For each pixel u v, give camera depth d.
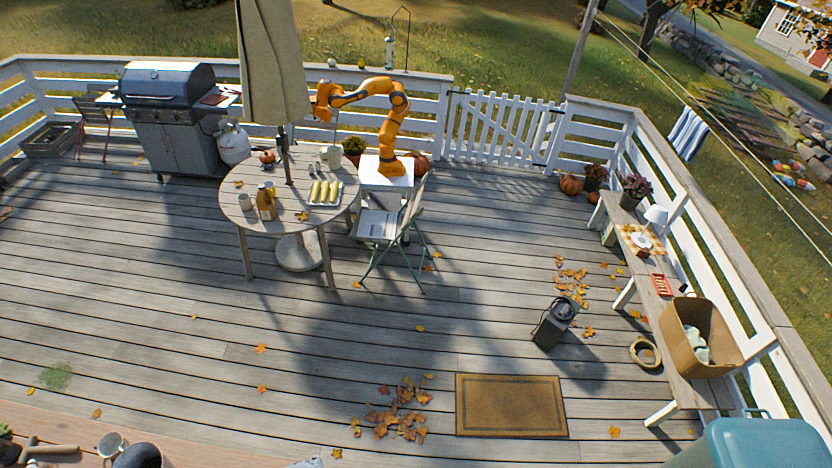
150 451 1.129
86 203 3.236
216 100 3.035
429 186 3.897
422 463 2.071
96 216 3.132
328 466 2.000
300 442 2.074
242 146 3.424
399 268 3.102
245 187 2.524
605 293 3.126
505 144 4.023
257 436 2.060
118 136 4.087
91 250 2.851
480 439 2.201
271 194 2.421
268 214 2.269
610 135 3.878
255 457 1.229
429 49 8.546
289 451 2.028
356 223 2.757
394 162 2.839
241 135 3.393
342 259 3.106
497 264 3.240
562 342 2.748
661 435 2.275
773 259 4.501
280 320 2.641
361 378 2.411
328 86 2.307
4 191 3.231
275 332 2.568
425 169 3.917
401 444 2.138
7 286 2.492
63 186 3.373
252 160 2.751
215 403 2.158
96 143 3.950
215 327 2.528
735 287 2.185
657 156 3.225
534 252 3.386
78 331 2.335
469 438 2.200
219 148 3.386
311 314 2.708
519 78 7.780
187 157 3.314
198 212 3.310
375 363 2.506
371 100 3.794
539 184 4.136
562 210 3.859
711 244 2.451
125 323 2.453
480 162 4.210
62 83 3.668
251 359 2.401
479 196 3.866
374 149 4.283
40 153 3.637
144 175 3.612
